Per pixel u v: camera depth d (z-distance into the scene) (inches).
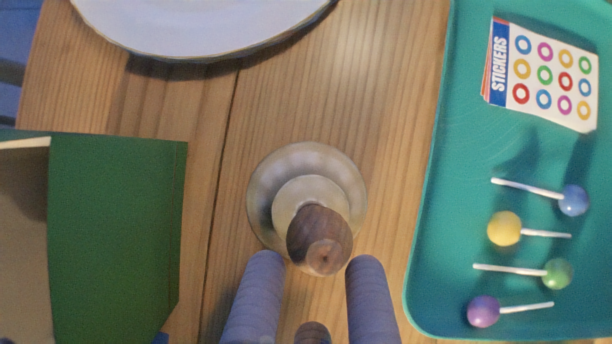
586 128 11.90
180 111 11.26
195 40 10.00
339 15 11.39
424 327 11.63
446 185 11.82
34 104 10.86
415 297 11.93
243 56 10.66
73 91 10.95
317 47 11.41
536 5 11.67
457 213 11.91
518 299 12.28
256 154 11.50
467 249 12.01
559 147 12.03
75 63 10.89
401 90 11.66
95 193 5.54
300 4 10.12
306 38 11.37
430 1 11.54
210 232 11.62
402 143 11.76
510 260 12.15
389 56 11.57
